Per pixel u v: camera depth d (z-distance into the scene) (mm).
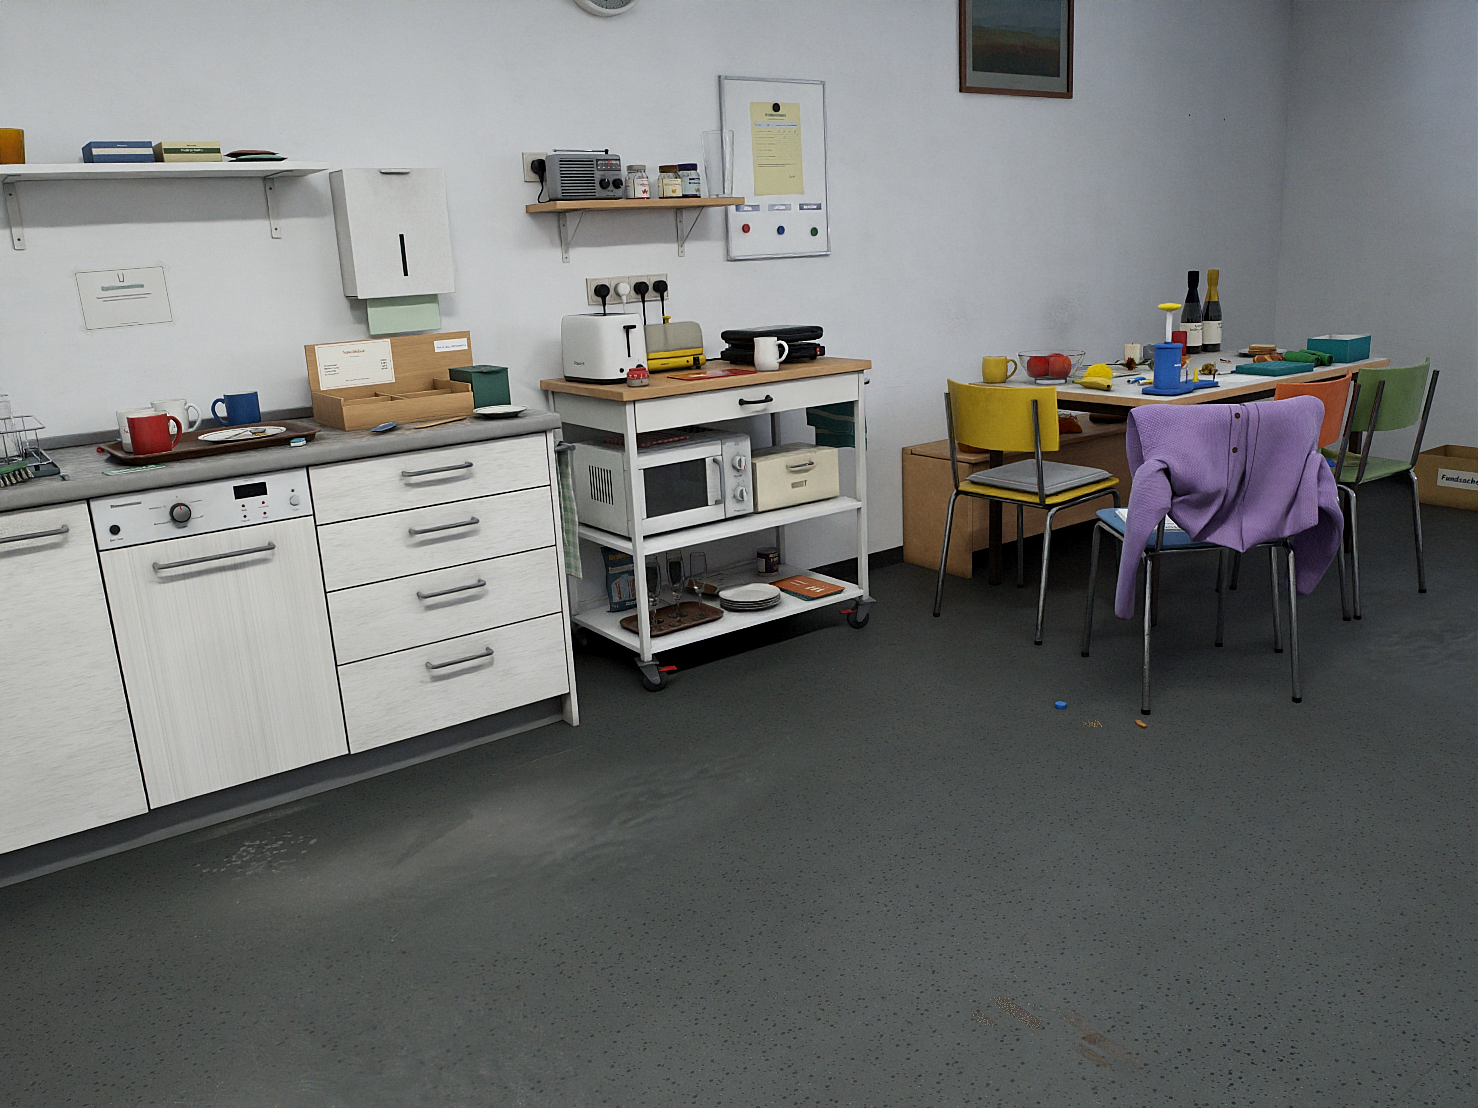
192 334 2931
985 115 4426
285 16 2920
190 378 2947
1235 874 2267
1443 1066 1716
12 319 2692
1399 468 3769
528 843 2530
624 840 2524
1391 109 5234
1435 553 4348
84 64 2682
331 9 2982
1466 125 4996
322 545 2652
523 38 3300
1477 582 3980
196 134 2851
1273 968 1972
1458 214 5093
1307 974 1951
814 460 3688
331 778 2828
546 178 3412
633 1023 1919
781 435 4122
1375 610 3750
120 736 2466
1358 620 3665
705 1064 1814
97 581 2386
